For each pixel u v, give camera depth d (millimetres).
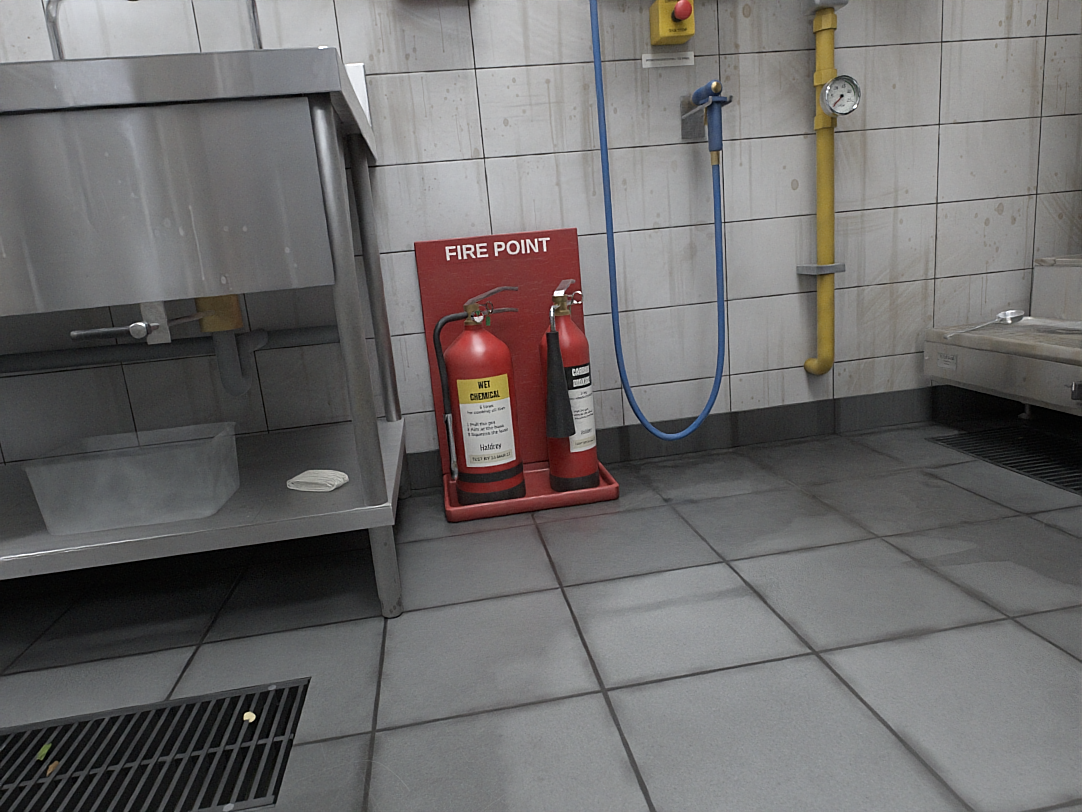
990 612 1020
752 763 774
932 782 725
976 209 1896
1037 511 1340
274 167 987
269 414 1717
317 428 1698
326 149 1002
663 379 1855
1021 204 1913
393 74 1610
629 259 1778
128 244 978
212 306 1273
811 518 1403
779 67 1741
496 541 1433
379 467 1109
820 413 1935
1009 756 750
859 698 863
